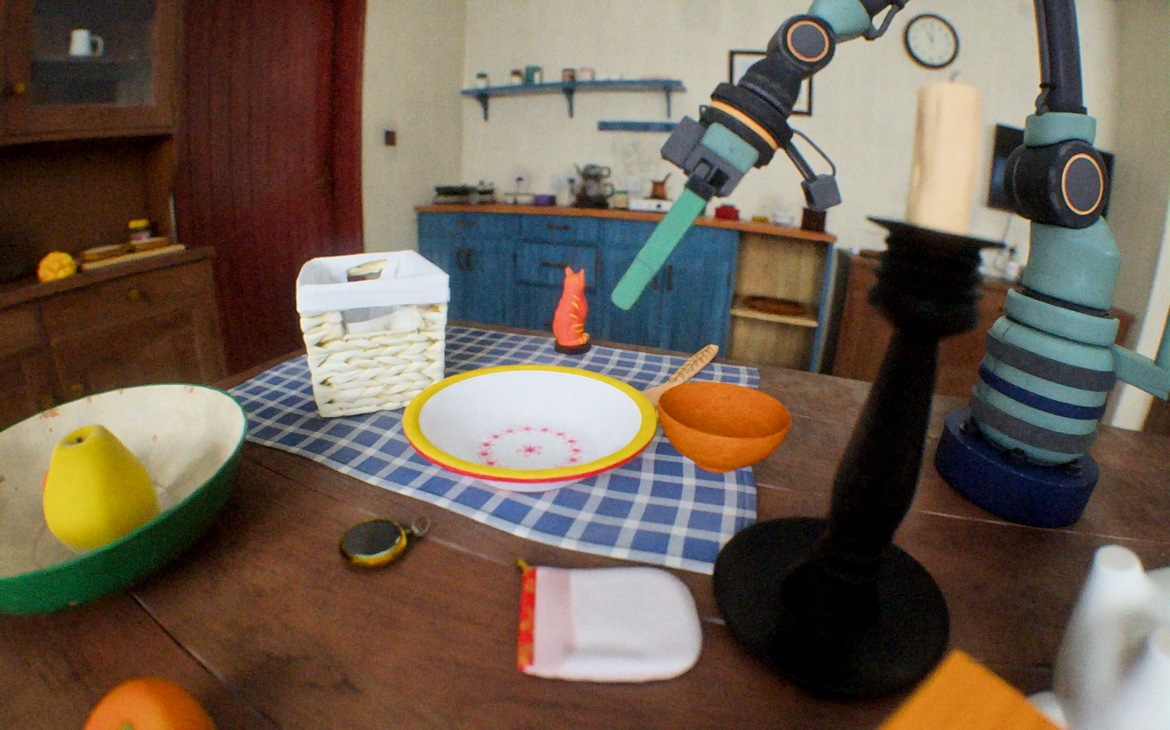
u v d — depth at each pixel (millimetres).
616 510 382
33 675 155
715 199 2552
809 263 2465
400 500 379
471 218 2542
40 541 242
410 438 377
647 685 233
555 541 344
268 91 1742
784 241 2477
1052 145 287
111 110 900
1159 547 278
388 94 2246
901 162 2137
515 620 274
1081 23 1483
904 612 266
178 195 1371
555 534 351
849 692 209
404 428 392
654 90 2430
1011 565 296
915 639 242
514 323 2649
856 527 243
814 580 271
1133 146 1466
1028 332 342
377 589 286
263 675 210
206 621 233
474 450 447
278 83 1775
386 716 203
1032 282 346
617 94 2538
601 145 2666
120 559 196
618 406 477
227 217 1725
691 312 2303
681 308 2316
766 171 2411
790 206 2425
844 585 255
